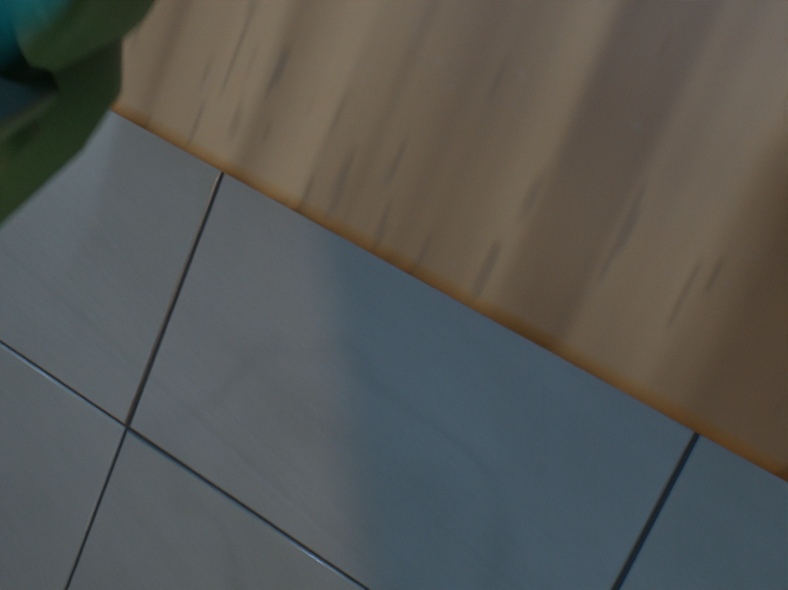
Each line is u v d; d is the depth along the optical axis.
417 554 1.217
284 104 0.205
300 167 0.205
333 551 1.261
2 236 1.431
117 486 1.383
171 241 1.323
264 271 1.273
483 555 1.185
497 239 0.190
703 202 0.175
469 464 1.185
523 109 0.187
